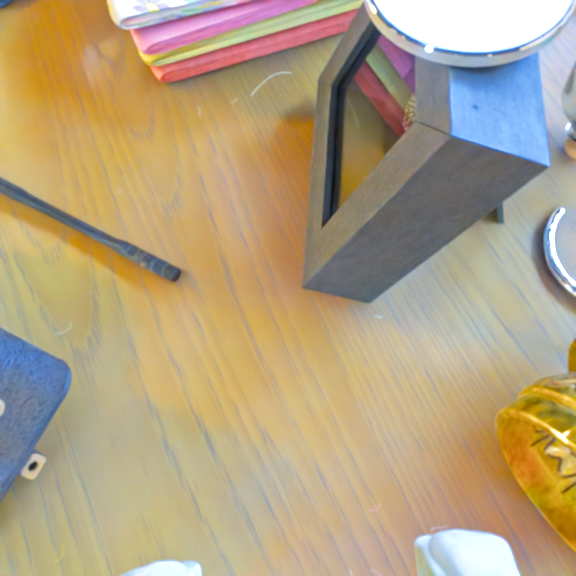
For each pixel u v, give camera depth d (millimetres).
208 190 346
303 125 359
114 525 278
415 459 280
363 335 305
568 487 262
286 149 353
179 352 309
